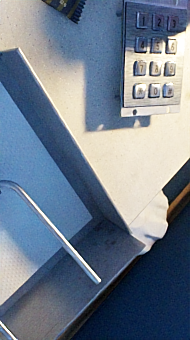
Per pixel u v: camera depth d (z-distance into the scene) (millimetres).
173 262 746
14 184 287
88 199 353
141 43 318
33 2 281
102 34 321
